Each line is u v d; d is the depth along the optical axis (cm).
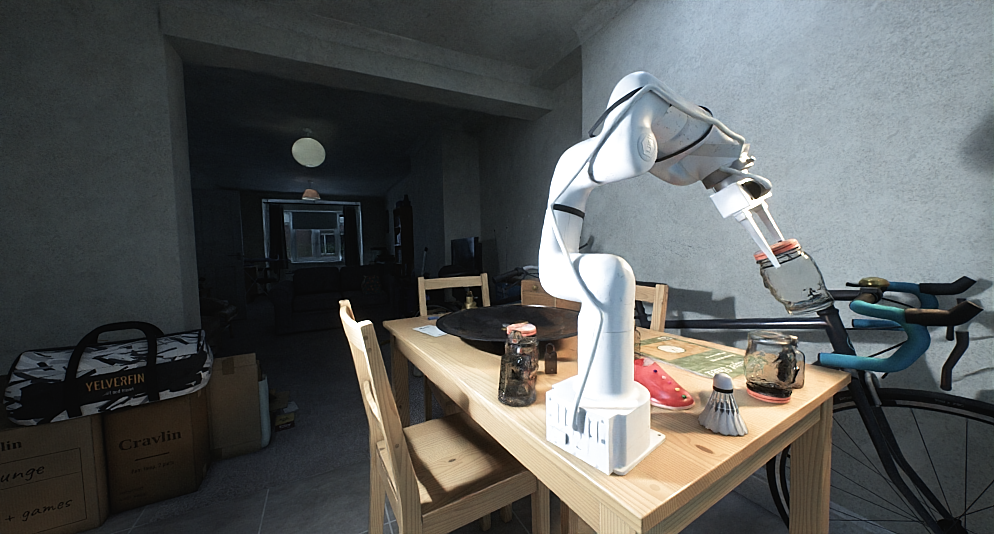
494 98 246.3
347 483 148.1
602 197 197.1
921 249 93.4
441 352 95.0
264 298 743.6
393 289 467.6
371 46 206.4
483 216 392.3
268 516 130.7
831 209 109.4
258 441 173.7
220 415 166.1
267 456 169.0
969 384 87.4
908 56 93.9
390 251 848.8
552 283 55.2
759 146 126.3
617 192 187.1
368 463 161.5
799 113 115.5
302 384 259.1
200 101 312.9
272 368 296.3
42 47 147.1
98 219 156.7
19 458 117.7
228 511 133.8
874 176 100.6
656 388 62.8
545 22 197.6
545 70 239.7
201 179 614.6
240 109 332.6
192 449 144.1
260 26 181.8
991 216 83.5
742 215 57.2
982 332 85.3
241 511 133.6
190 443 143.7
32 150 146.8
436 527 76.0
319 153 386.4
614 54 184.6
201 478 150.7
